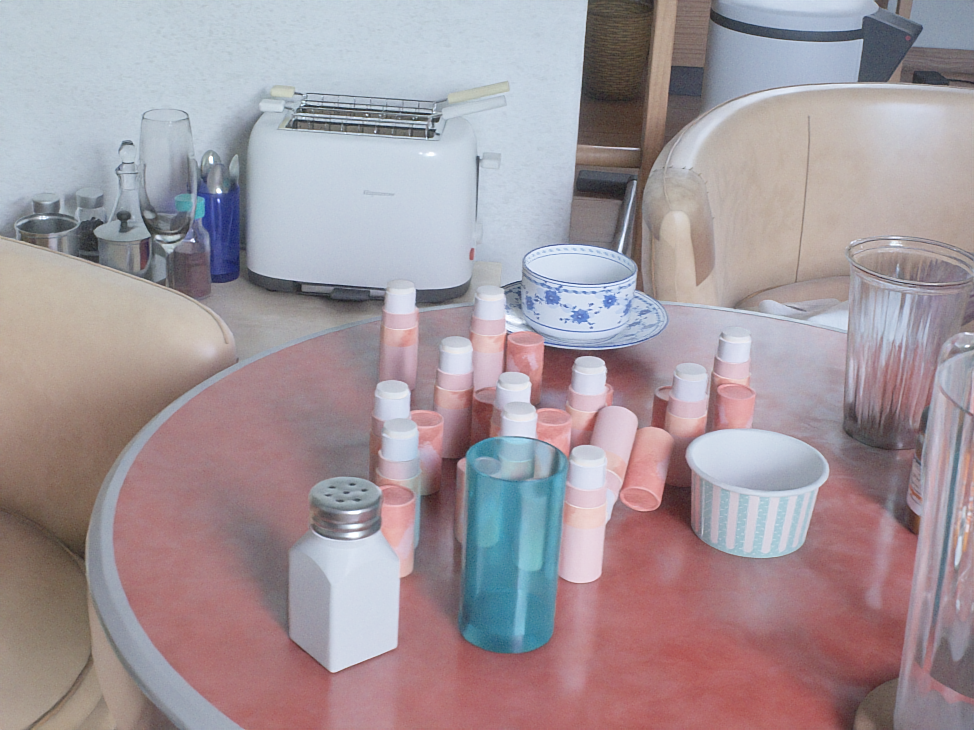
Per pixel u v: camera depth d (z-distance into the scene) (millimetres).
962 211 2229
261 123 1968
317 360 1298
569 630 971
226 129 2117
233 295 2003
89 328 1473
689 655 954
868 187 2234
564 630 971
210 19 2061
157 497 1089
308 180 1941
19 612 1412
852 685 935
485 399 1134
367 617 920
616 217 3751
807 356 1353
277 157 1940
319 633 918
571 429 1127
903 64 5139
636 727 889
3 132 2131
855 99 2201
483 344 1230
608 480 1072
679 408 1116
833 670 947
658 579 1027
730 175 2048
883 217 2250
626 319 1342
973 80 5071
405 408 1066
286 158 1937
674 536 1076
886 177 2231
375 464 1079
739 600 1010
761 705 913
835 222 2243
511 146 2111
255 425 1191
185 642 940
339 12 2051
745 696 920
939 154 2216
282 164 1940
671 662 946
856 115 2203
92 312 1470
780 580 1033
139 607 970
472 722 886
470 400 1147
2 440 1559
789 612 1000
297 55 2075
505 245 2164
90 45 2081
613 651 953
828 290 2212
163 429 1178
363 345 1328
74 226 1985
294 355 1304
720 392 1161
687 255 1856
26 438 1544
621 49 4568
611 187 3880
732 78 3061
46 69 2095
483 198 2140
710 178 1948
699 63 4651
